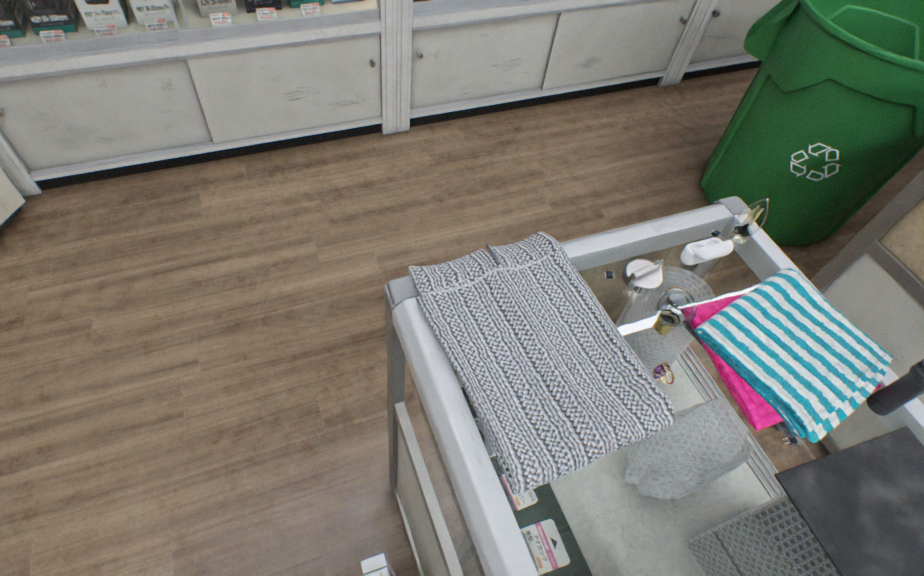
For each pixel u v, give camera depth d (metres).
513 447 0.590
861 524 0.585
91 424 1.510
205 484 1.438
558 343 0.681
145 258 1.858
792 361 0.650
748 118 1.945
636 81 2.641
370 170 2.196
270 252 1.912
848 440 1.508
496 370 0.656
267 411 1.569
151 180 2.076
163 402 1.562
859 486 0.609
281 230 1.976
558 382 0.638
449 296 0.715
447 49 2.148
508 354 0.671
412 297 0.721
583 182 2.245
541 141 2.383
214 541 1.360
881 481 0.615
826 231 2.066
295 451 1.507
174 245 1.900
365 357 1.695
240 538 1.368
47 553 1.318
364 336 1.739
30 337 1.653
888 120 1.622
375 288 1.853
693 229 0.845
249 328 1.726
